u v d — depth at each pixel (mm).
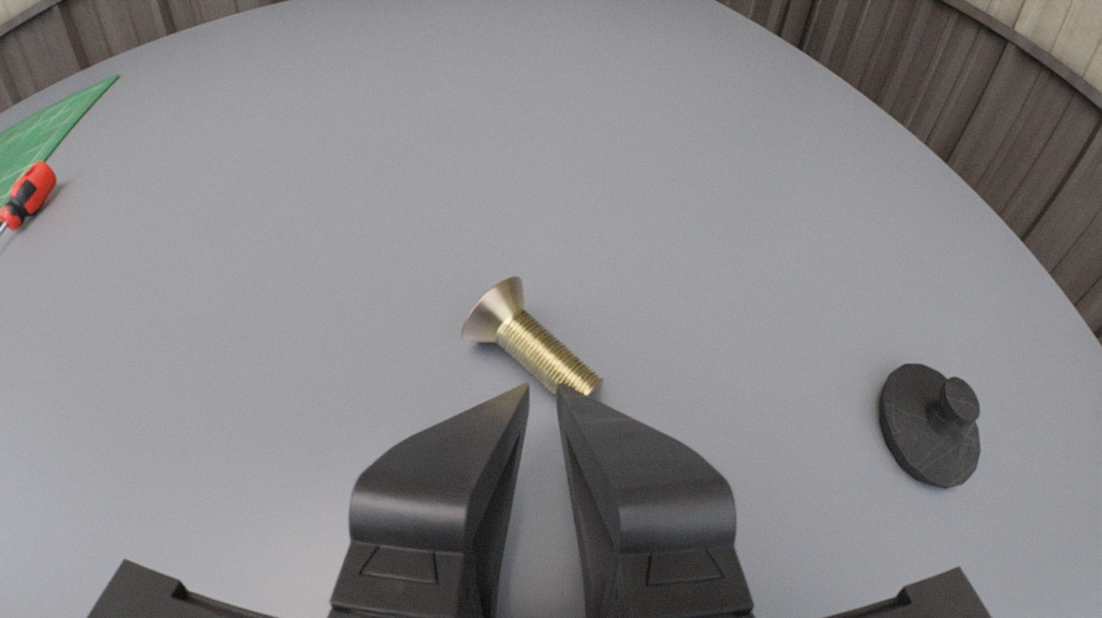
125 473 128
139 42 593
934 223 268
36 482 114
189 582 110
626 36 433
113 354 161
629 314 195
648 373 177
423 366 173
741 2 909
